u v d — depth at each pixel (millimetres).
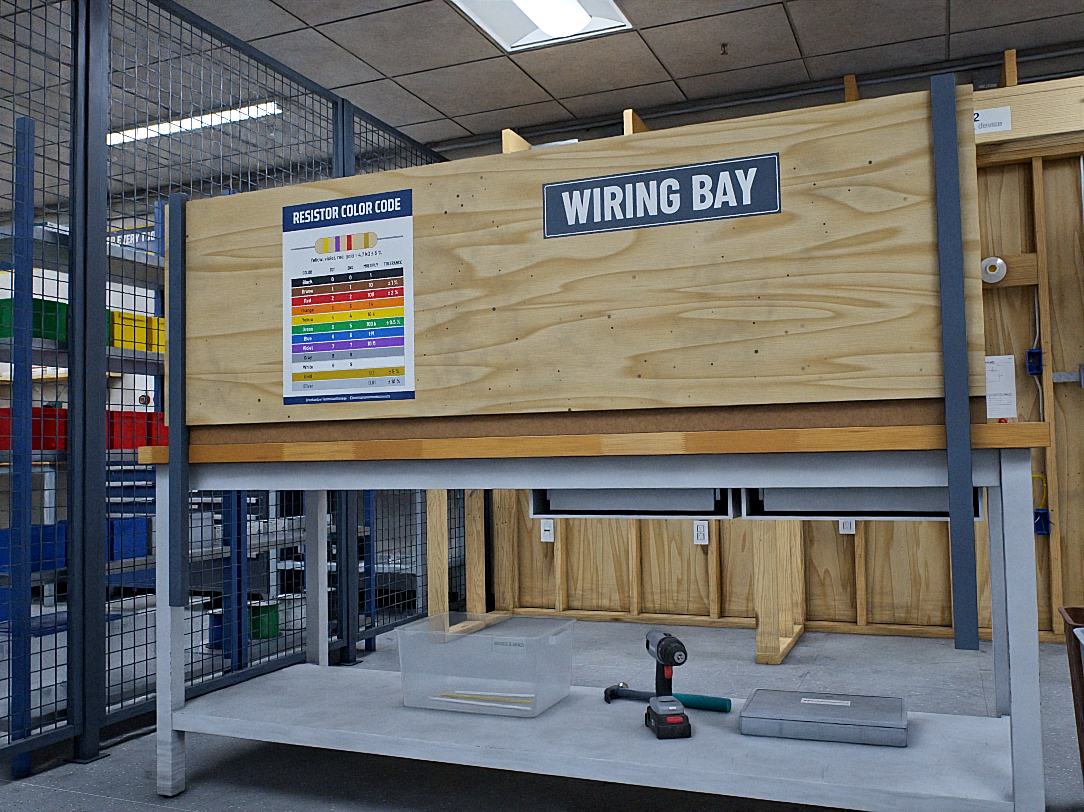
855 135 1835
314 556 3079
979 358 1736
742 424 1911
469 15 3952
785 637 4225
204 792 2506
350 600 4045
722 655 4062
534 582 5185
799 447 1863
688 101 4972
